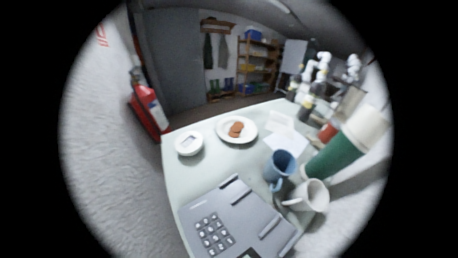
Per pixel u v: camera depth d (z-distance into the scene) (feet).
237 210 0.508
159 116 1.504
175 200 0.631
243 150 1.035
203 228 0.419
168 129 1.829
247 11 3.031
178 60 3.943
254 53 5.709
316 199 0.454
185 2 1.884
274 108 1.772
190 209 0.539
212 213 0.501
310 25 2.467
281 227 0.346
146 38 2.332
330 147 0.469
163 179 1.555
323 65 1.650
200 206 0.559
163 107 5.335
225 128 1.284
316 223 0.383
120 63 0.821
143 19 1.587
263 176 0.786
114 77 0.714
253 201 0.542
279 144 1.083
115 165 0.565
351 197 0.264
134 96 1.019
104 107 0.550
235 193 0.621
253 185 0.750
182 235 0.430
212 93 6.454
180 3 1.868
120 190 0.496
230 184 0.696
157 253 0.369
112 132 0.645
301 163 0.869
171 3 1.680
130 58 1.153
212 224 0.442
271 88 9.552
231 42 5.111
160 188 1.275
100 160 0.398
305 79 2.719
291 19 2.725
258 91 8.368
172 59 3.732
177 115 5.886
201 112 6.063
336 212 0.299
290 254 0.274
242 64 6.334
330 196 0.504
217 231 0.400
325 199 0.372
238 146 1.077
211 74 6.301
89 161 0.282
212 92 6.392
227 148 1.057
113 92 0.714
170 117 5.742
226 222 0.446
